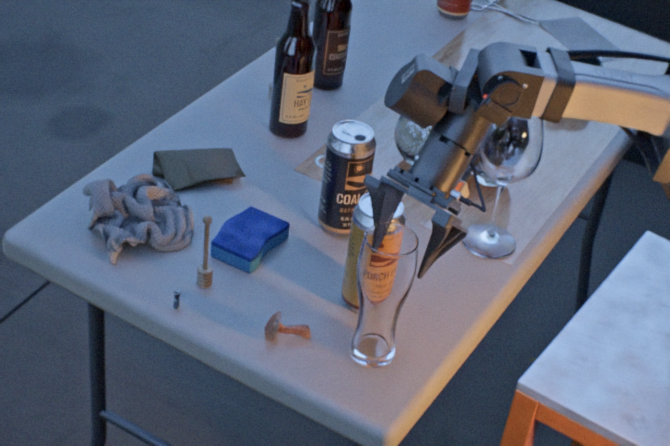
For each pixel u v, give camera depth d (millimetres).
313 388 1458
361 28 2196
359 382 1474
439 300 1614
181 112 1912
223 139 1861
